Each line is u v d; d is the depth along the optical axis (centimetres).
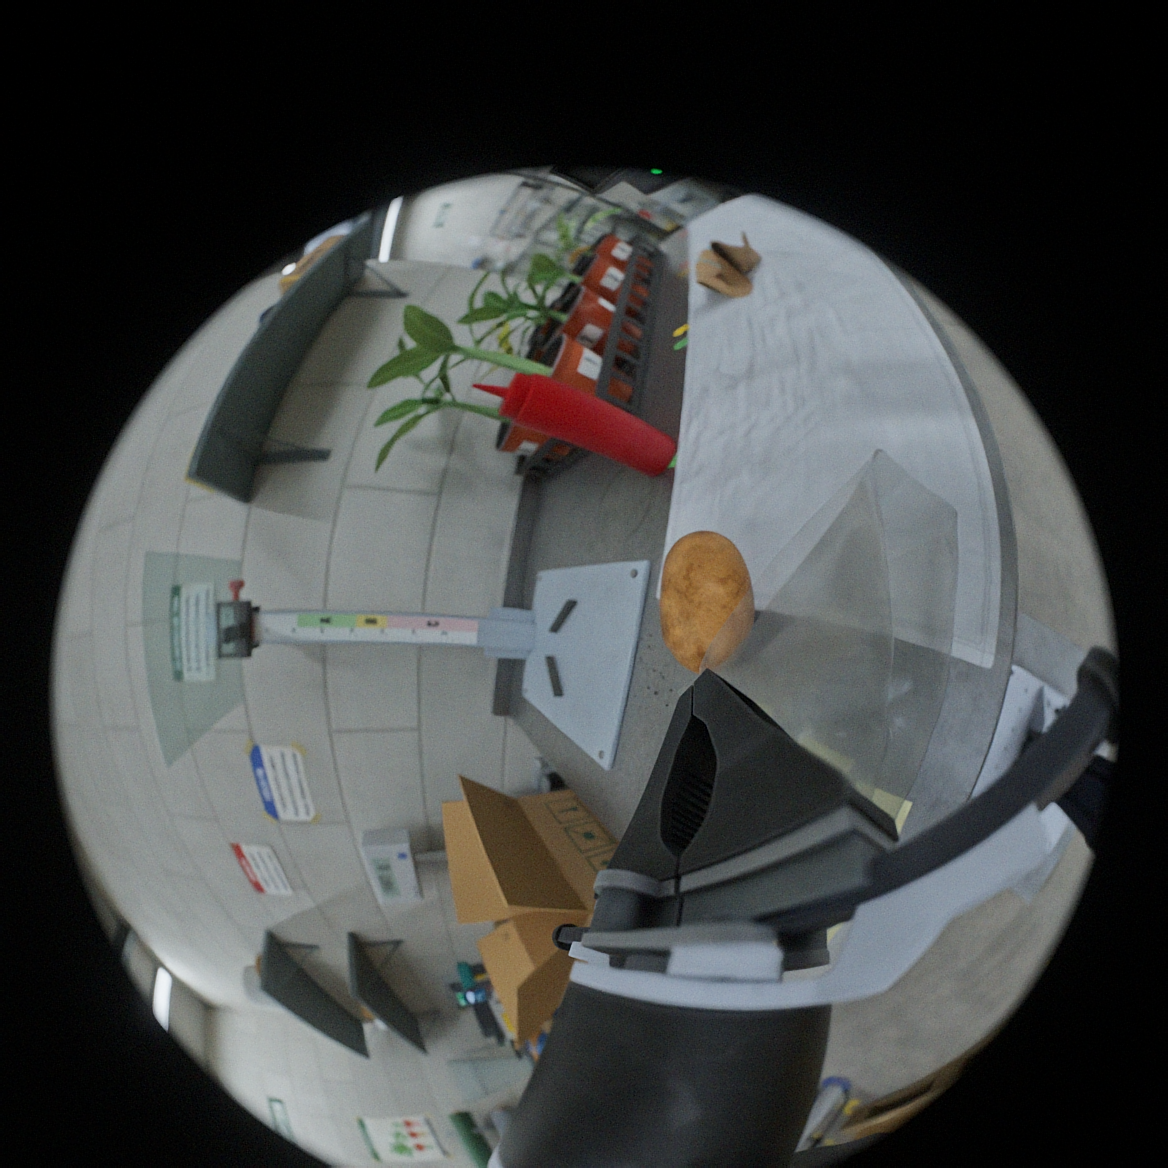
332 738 53.0
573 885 42.6
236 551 30.3
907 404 6.0
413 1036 71.4
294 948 53.4
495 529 58.1
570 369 23.8
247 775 42.2
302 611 32.7
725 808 6.0
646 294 21.1
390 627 41.0
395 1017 64.6
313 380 23.5
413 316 11.3
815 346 9.0
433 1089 55.4
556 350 26.1
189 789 31.5
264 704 42.5
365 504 42.9
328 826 56.2
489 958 65.8
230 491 21.1
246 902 42.7
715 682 9.9
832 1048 39.7
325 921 59.4
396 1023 61.7
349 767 56.5
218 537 26.4
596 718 37.1
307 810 52.3
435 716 64.4
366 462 39.4
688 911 5.3
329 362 23.0
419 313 11.7
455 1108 47.7
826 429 12.0
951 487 6.2
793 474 15.5
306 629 33.8
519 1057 66.2
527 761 80.6
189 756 31.3
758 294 9.3
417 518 49.4
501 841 42.4
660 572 28.5
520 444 40.3
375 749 59.0
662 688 28.8
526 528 58.2
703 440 21.7
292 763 48.5
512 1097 63.1
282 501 32.9
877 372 6.3
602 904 6.2
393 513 46.5
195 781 32.8
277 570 37.3
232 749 39.1
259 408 16.8
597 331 23.4
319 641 35.5
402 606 53.9
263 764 44.3
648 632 30.3
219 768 37.2
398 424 39.1
